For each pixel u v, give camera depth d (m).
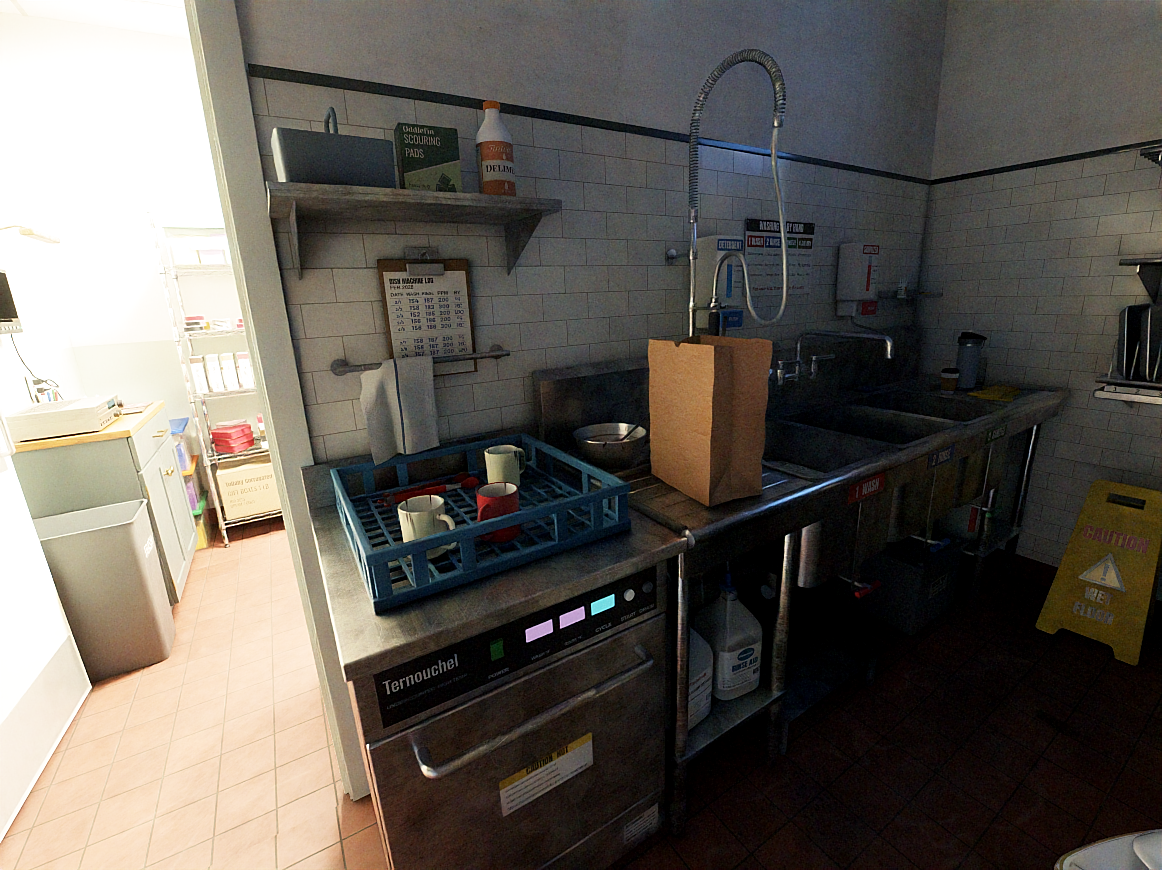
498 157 1.118
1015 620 2.014
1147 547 1.731
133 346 2.899
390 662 0.693
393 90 1.111
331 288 1.129
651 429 1.281
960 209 2.269
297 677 1.879
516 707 0.881
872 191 2.124
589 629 0.936
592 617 0.934
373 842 1.279
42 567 1.672
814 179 1.914
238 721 1.679
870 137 2.048
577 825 1.028
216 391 2.795
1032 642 1.884
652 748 1.108
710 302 1.495
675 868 1.194
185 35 2.718
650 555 0.922
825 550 1.296
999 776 1.372
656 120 1.492
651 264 1.585
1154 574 1.711
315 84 1.035
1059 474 2.122
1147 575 1.724
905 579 1.938
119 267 2.797
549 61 1.287
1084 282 1.952
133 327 2.882
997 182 2.134
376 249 1.162
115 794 1.420
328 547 0.987
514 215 1.165
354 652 0.682
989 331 2.256
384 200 0.936
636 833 1.143
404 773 0.787
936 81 2.226
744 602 1.968
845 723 1.579
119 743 1.597
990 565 2.405
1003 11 2.008
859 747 1.492
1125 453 1.931
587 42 1.331
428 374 1.207
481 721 0.847
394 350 1.210
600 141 1.409
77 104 2.574
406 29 1.104
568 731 0.960
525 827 0.951
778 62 1.702
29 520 1.645
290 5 0.987
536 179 1.332
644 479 1.290
